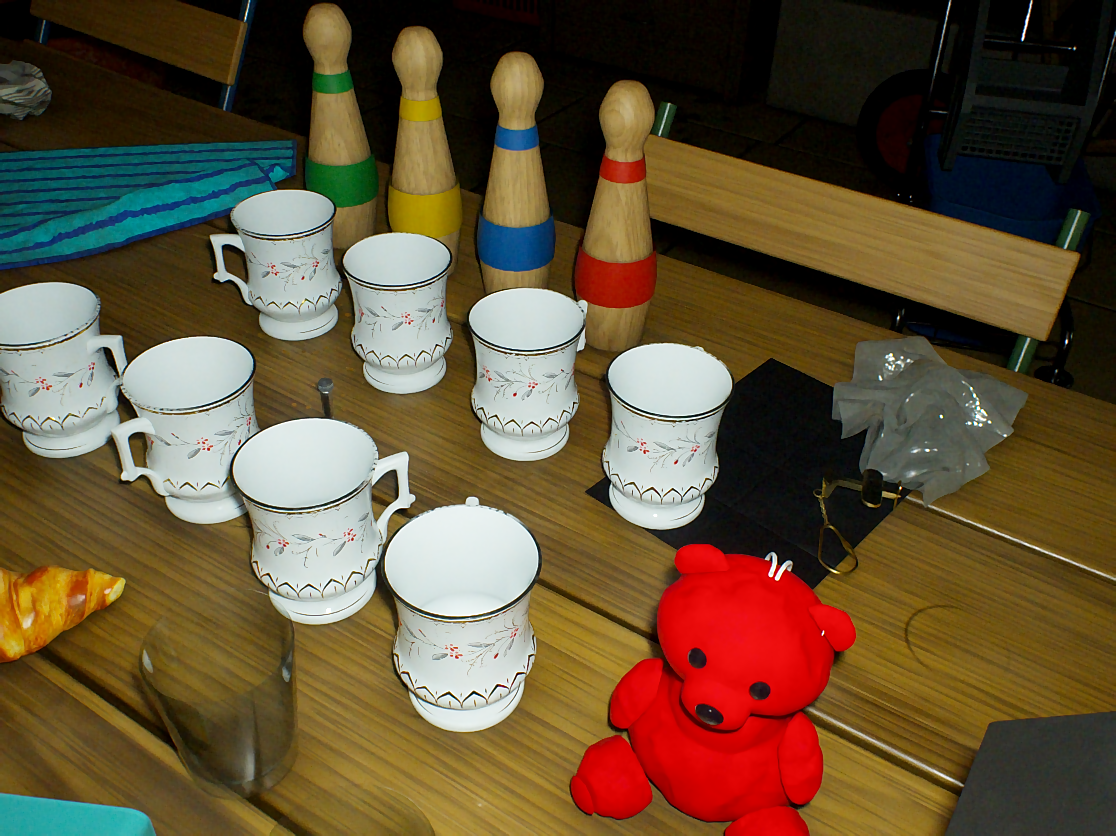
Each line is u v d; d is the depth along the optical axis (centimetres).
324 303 88.1
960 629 66.4
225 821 54.6
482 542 59.5
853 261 98.7
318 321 90.2
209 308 93.2
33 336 77.2
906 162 285.3
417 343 81.3
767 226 102.2
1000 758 34.8
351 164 96.7
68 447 76.6
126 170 113.5
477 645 54.5
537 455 77.8
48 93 124.3
